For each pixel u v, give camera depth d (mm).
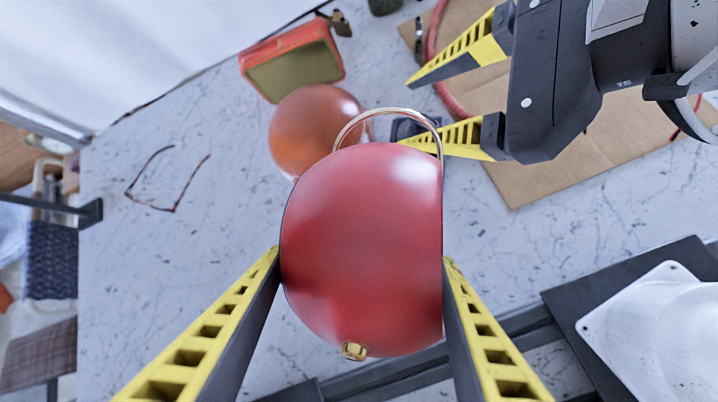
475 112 444
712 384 202
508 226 388
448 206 417
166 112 642
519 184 396
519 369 68
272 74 482
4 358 1093
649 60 139
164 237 540
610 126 387
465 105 452
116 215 590
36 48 506
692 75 118
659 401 240
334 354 399
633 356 248
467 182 420
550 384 328
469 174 422
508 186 399
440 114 463
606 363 283
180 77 652
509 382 67
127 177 614
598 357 288
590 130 392
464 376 74
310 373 400
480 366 69
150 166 605
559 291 313
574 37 159
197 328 77
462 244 397
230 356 75
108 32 520
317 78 517
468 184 419
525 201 388
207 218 526
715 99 367
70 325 1057
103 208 606
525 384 67
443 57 252
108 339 506
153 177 593
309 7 612
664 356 221
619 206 361
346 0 595
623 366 266
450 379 355
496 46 218
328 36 434
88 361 504
